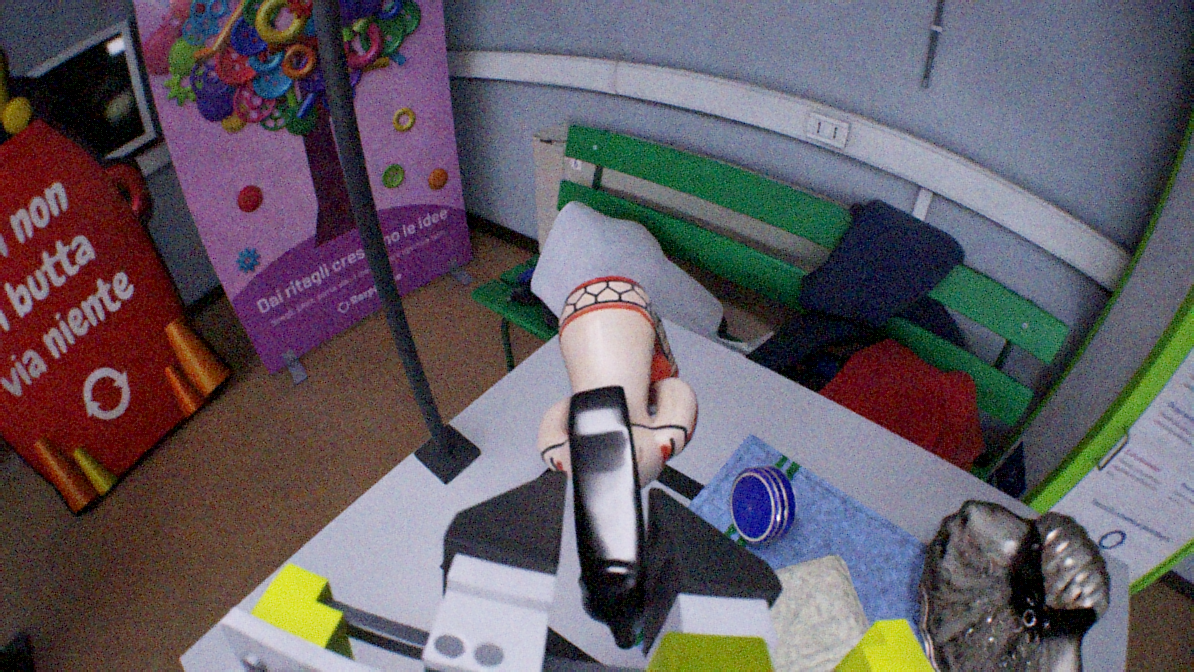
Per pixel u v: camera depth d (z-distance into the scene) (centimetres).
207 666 29.6
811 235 105.0
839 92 108.1
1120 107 53.3
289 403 158.2
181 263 181.0
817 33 101.1
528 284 129.2
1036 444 93.9
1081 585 27.3
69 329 89.8
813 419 58.4
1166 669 52.1
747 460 53.5
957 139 92.9
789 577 38.2
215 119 103.9
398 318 38.2
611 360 18.7
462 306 202.4
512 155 205.0
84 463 101.2
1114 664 24.4
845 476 51.7
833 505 48.5
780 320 140.6
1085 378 77.2
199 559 105.3
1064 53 58.1
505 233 239.4
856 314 88.1
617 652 37.8
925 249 83.4
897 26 85.8
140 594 89.0
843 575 38.3
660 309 107.4
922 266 83.3
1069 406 81.9
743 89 120.6
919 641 35.1
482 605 8.7
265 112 117.2
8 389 66.7
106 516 105.4
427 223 197.2
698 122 142.4
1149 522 60.1
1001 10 63.9
